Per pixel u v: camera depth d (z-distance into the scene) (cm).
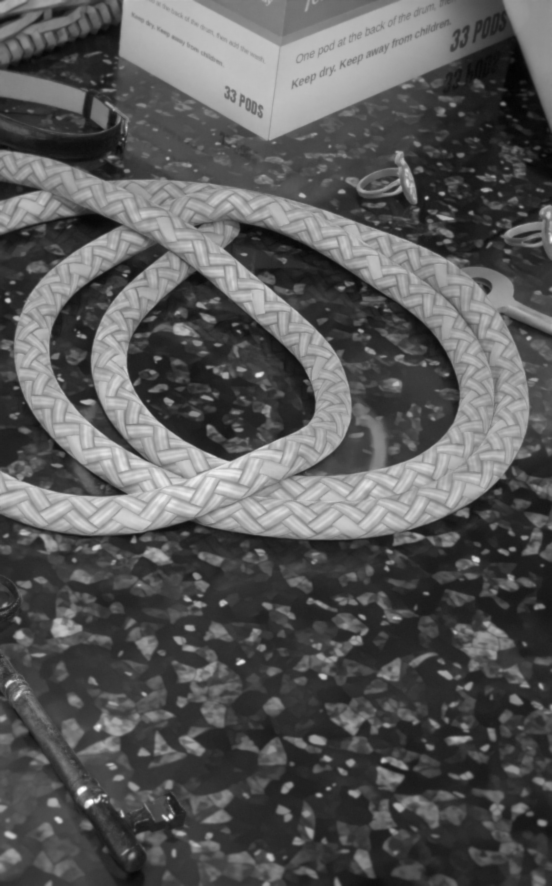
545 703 55.7
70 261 68.3
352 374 67.0
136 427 61.7
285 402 65.4
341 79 80.2
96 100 77.5
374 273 70.4
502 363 66.5
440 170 78.3
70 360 65.8
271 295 67.9
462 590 59.1
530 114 82.9
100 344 64.9
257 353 67.3
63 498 58.4
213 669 55.4
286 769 52.7
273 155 77.8
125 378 63.5
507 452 62.9
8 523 59.2
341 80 80.3
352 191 76.3
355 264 70.7
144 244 70.2
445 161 78.9
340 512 59.5
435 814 52.0
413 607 58.3
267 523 59.2
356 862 50.4
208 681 55.0
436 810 52.1
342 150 78.7
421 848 51.0
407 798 52.4
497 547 60.8
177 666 55.3
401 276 69.9
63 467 61.5
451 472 61.7
